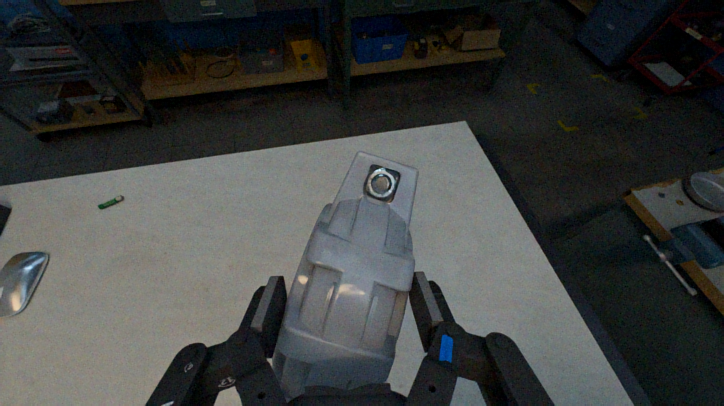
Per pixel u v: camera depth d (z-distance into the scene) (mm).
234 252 500
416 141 656
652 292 697
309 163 610
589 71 2386
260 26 1985
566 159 1862
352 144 643
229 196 559
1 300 428
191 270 481
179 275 476
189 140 1815
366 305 135
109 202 531
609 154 1901
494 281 492
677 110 2169
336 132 1904
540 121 2042
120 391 391
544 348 441
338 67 2274
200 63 1895
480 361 107
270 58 1778
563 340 448
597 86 2283
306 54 1963
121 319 437
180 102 1993
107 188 557
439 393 86
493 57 1928
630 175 1813
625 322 777
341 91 2123
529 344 443
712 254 500
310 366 135
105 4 1275
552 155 1876
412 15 2162
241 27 1960
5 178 1613
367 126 1945
